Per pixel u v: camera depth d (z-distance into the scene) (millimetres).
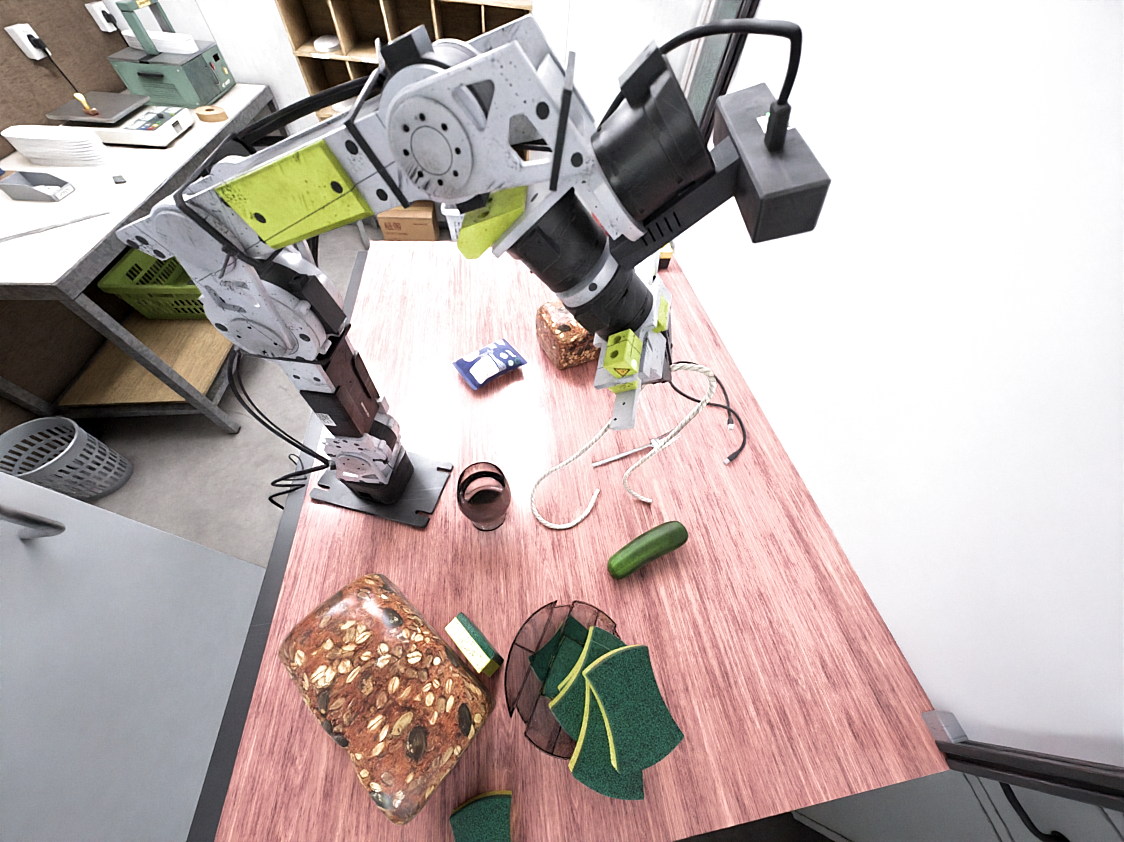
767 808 441
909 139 496
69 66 1594
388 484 558
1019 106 394
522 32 196
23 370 1385
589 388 800
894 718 505
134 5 1545
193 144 1551
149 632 656
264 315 283
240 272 252
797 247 687
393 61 168
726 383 847
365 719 364
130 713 614
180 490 1487
